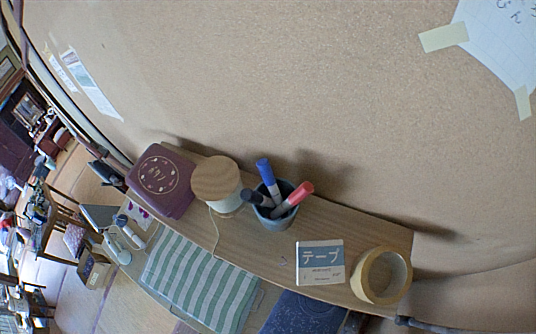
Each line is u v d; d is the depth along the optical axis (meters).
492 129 0.084
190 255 0.651
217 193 0.277
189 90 0.246
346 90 0.152
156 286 0.585
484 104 0.077
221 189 0.280
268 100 0.207
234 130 0.290
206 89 0.231
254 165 0.366
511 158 0.080
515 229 0.119
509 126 0.067
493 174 0.110
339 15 0.098
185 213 0.359
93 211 0.843
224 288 0.583
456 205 0.185
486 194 0.134
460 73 0.077
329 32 0.114
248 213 0.350
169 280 0.600
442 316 0.396
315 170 0.289
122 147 0.913
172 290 0.579
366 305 0.242
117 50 0.212
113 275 1.294
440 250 0.323
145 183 0.345
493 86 0.061
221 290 0.580
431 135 0.138
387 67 0.114
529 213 0.081
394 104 0.138
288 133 0.243
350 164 0.238
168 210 0.312
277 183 0.296
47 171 2.110
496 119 0.075
